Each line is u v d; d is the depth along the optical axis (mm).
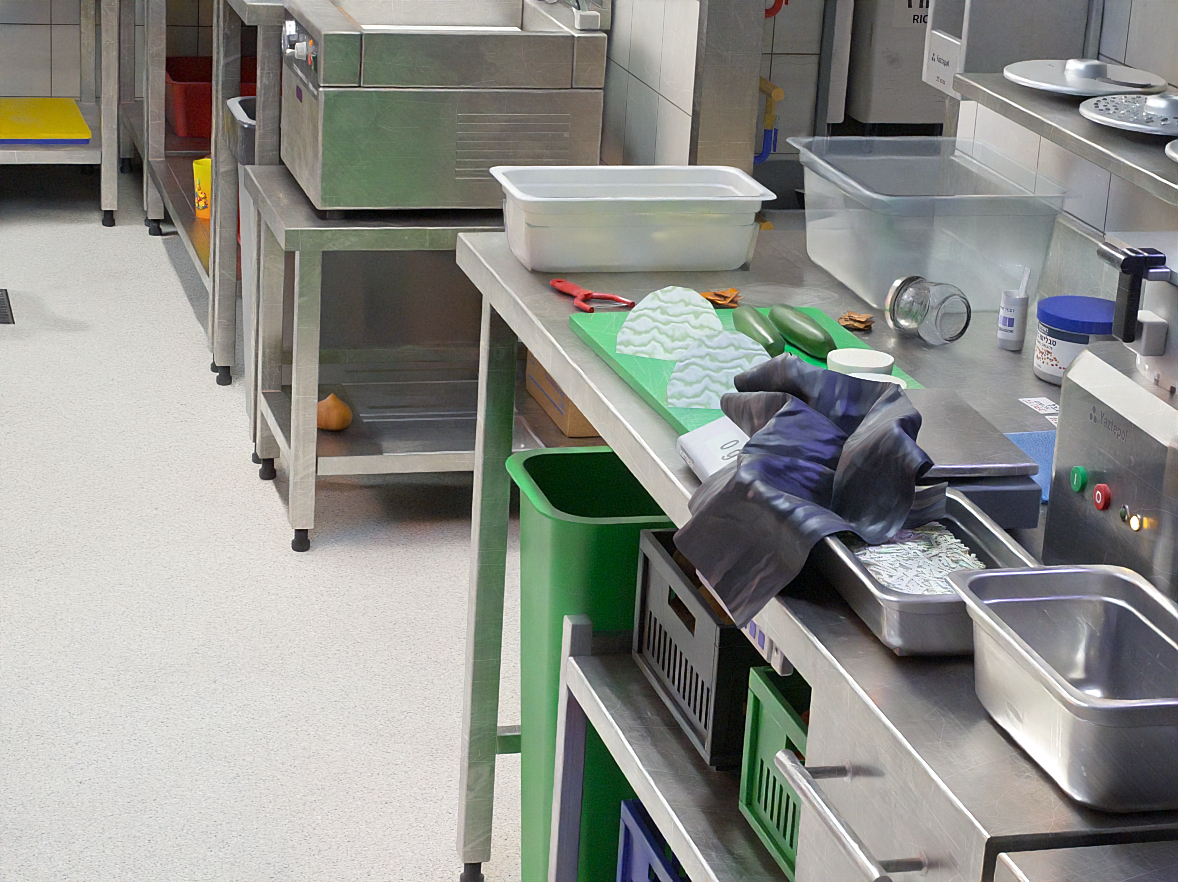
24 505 5008
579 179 3386
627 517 3245
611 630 3223
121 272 6578
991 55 3187
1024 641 2127
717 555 2352
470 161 4721
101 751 4035
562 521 3225
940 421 2573
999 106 2918
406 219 4746
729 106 4691
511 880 3724
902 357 3024
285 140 4976
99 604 4576
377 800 3934
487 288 3296
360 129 4655
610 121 5226
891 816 2162
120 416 5532
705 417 2731
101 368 5834
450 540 4964
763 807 2749
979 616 2060
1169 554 2156
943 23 3275
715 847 2745
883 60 8250
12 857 3703
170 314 6258
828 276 3344
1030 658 1949
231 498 5108
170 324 6181
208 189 6280
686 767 2921
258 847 3773
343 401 5121
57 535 4872
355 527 5000
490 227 4730
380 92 4644
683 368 2763
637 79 5044
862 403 2457
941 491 2364
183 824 3826
